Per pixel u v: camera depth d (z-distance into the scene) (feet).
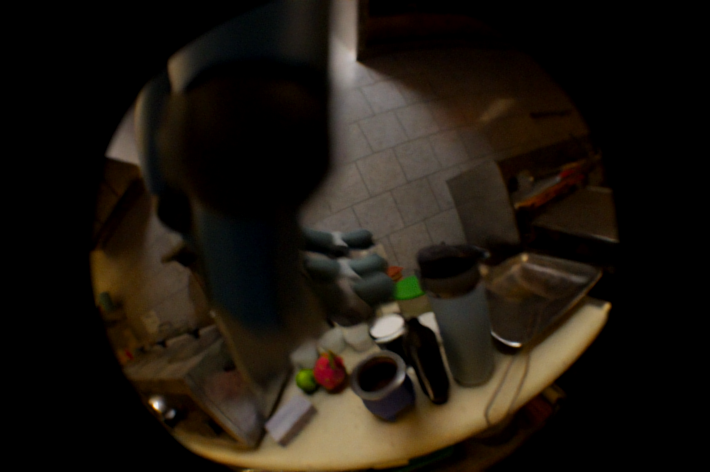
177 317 2.763
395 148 2.422
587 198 1.169
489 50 2.077
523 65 2.082
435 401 0.652
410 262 2.631
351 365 1.237
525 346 0.674
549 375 0.452
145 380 0.530
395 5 1.475
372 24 1.715
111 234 2.484
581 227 0.943
